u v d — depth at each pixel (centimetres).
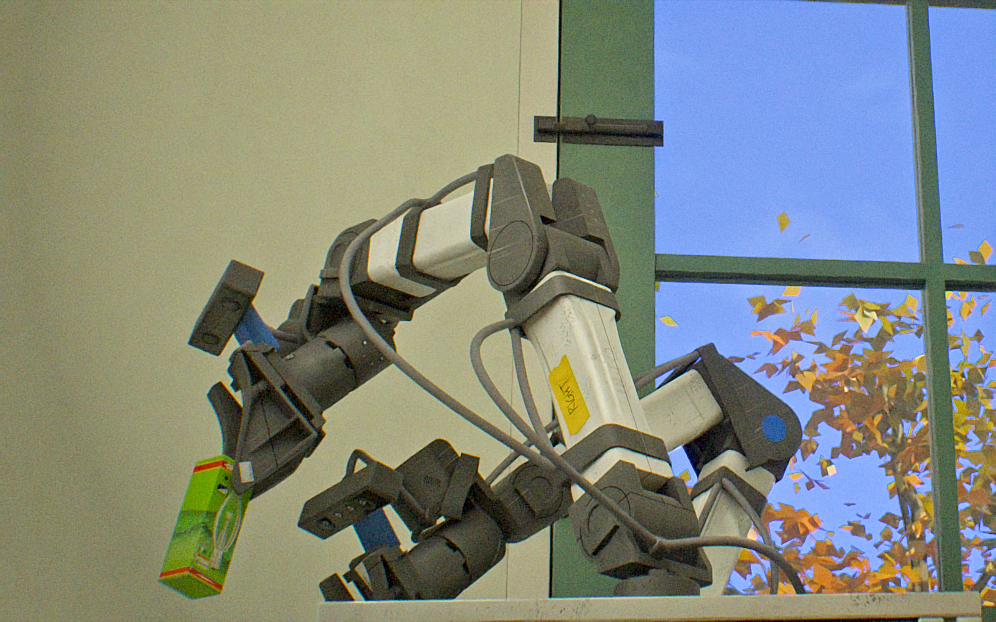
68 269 267.1
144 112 276.5
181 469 258.6
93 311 265.2
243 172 274.6
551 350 190.4
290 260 270.6
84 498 256.0
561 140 281.0
